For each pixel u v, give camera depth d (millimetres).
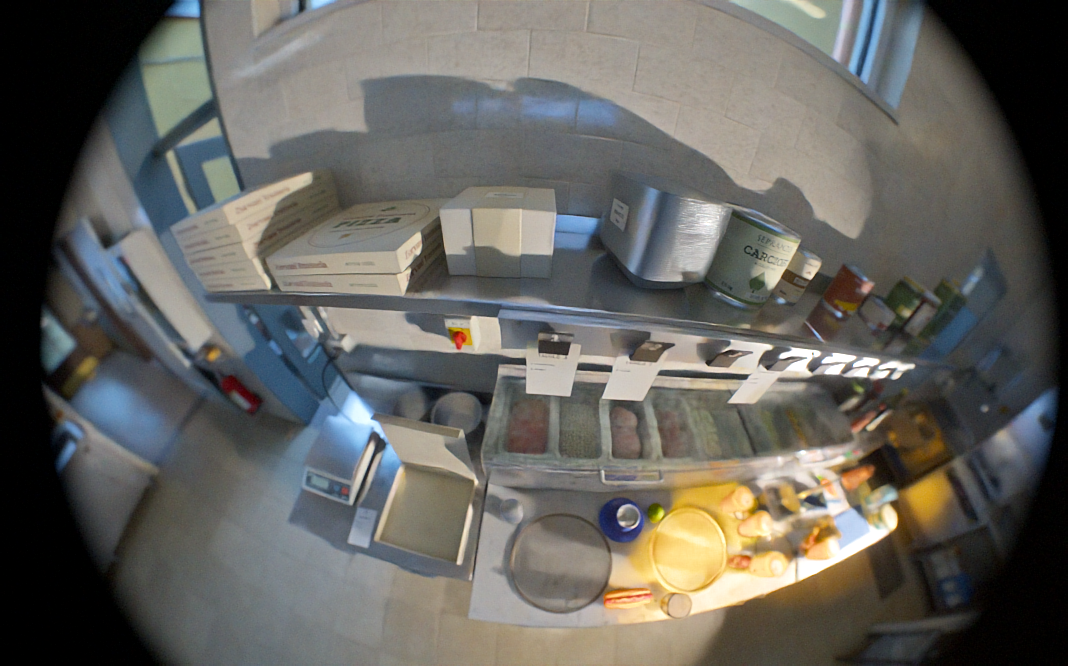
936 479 824
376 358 950
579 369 930
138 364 1480
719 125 379
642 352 367
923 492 909
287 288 340
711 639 871
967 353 701
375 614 888
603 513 773
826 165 371
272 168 416
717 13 221
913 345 426
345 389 1985
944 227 327
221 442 1320
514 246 360
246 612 589
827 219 461
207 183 631
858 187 377
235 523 951
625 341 375
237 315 1016
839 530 633
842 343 366
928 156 230
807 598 914
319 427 1679
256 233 292
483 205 328
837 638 625
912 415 1140
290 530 1081
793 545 639
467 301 350
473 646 869
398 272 323
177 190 480
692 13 233
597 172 483
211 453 1218
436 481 816
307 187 380
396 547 609
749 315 388
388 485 776
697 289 430
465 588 1105
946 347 413
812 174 397
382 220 397
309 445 1553
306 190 382
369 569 1069
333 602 862
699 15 232
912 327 426
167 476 886
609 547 701
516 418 850
